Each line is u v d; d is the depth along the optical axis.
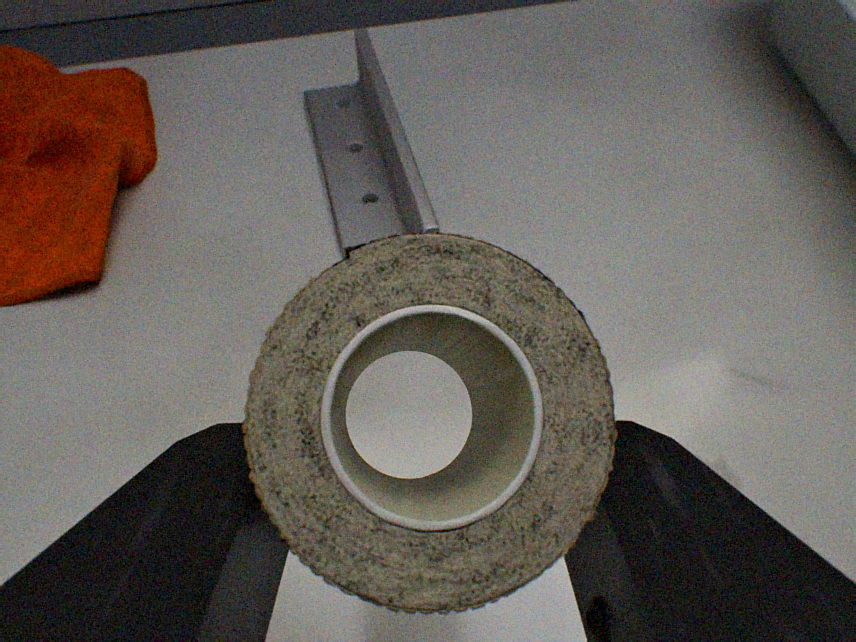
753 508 0.081
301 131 0.348
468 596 0.075
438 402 0.249
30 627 0.065
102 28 0.411
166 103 0.362
